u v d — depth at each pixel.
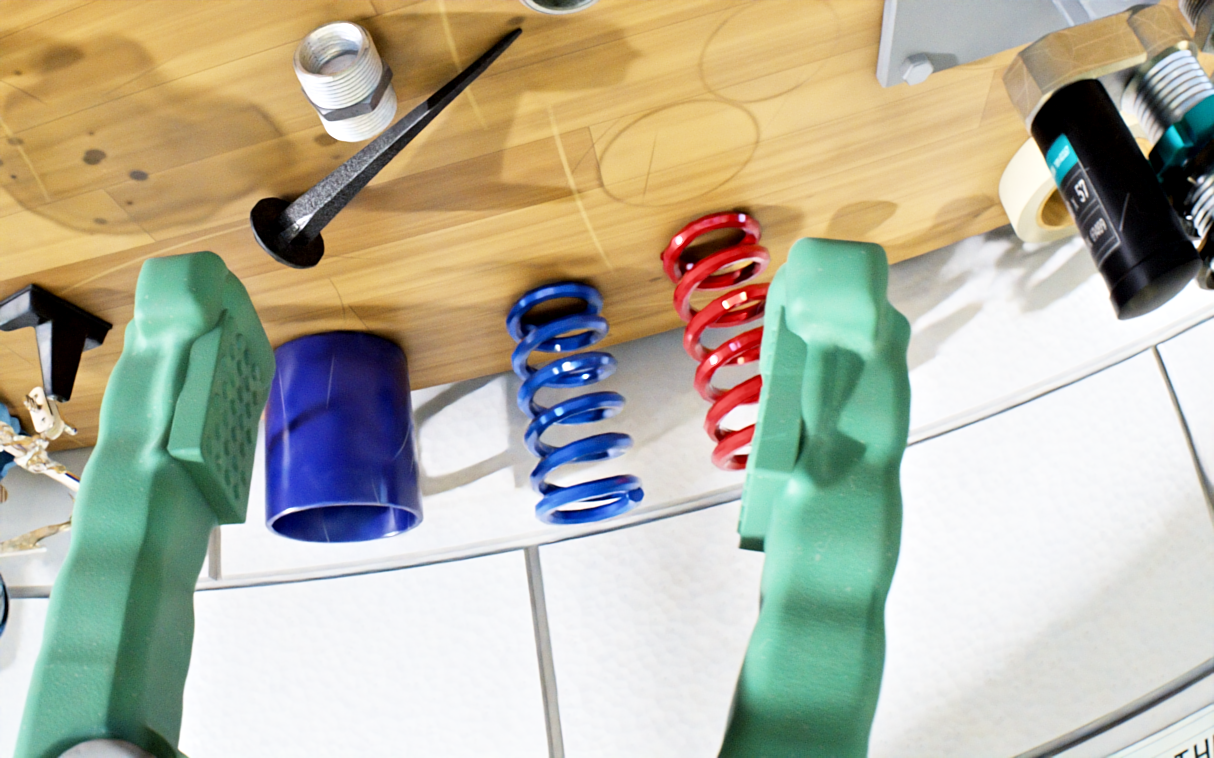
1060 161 0.235
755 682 0.081
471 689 0.431
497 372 0.525
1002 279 0.450
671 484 0.464
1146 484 0.342
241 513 0.137
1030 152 0.383
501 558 0.473
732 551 0.428
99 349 0.475
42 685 0.098
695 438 0.475
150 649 0.105
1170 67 0.223
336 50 0.305
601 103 0.343
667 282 0.457
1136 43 0.233
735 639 0.399
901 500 0.094
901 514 0.093
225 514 0.136
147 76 0.316
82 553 0.117
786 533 0.095
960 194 0.419
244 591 0.510
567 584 0.451
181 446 0.128
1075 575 0.336
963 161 0.395
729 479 0.453
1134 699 0.278
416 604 0.473
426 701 0.435
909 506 0.402
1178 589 0.299
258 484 0.553
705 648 0.402
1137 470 0.349
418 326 0.472
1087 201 0.222
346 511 0.476
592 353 0.417
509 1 0.300
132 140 0.342
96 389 0.516
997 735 0.306
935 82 0.346
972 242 0.472
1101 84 0.235
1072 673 0.306
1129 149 0.216
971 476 0.396
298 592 0.499
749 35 0.318
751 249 0.391
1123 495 0.346
